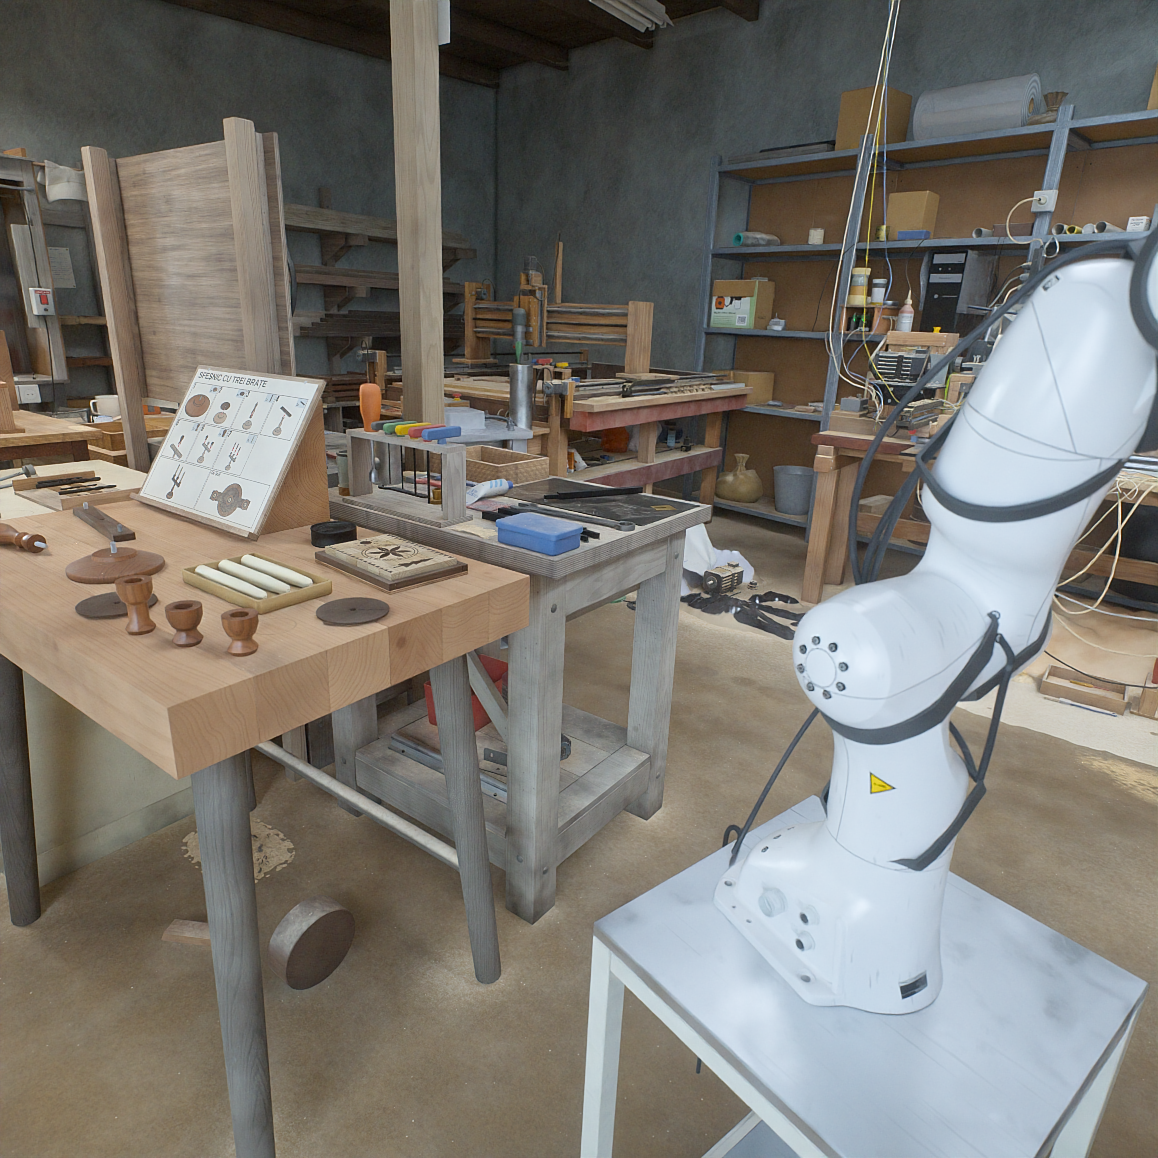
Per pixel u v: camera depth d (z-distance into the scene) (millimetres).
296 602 1107
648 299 5778
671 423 4958
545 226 6414
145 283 2094
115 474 1975
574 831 1724
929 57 4098
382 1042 1380
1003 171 3927
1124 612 3165
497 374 4845
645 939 754
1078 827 2070
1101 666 3029
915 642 559
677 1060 1370
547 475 2048
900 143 3865
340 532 1371
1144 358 463
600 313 4055
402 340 2014
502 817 1691
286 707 939
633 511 1720
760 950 743
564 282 6379
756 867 770
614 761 1922
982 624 595
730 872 838
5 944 1555
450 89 6149
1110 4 3520
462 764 1339
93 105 4252
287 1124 1235
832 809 694
